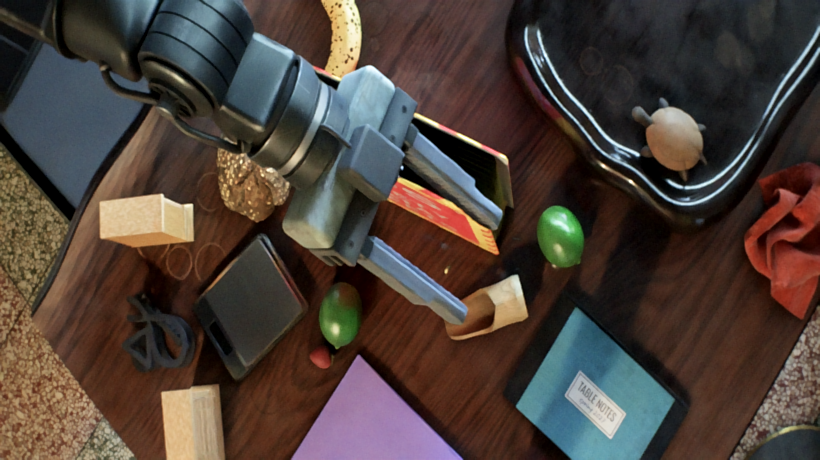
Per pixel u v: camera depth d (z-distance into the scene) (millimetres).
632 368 1148
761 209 1148
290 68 644
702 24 1133
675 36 1137
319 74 945
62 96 1839
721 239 1154
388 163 662
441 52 1226
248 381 1234
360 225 676
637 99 1139
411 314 1208
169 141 1275
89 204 1287
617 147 1137
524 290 1188
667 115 1108
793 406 1835
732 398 1137
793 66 1110
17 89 1854
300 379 1223
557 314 1167
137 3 624
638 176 1119
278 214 1244
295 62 676
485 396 1186
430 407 1195
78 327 1277
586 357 1158
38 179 1835
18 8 626
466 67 1220
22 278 2119
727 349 1143
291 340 1229
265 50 644
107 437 2057
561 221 1136
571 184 1188
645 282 1165
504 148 1205
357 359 1203
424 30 1232
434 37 1229
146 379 1256
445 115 1219
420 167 722
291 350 1228
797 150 1145
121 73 641
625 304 1167
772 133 1098
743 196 1110
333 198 665
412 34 1234
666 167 1128
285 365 1228
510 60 1171
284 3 1264
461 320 729
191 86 611
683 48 1136
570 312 1165
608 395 1150
